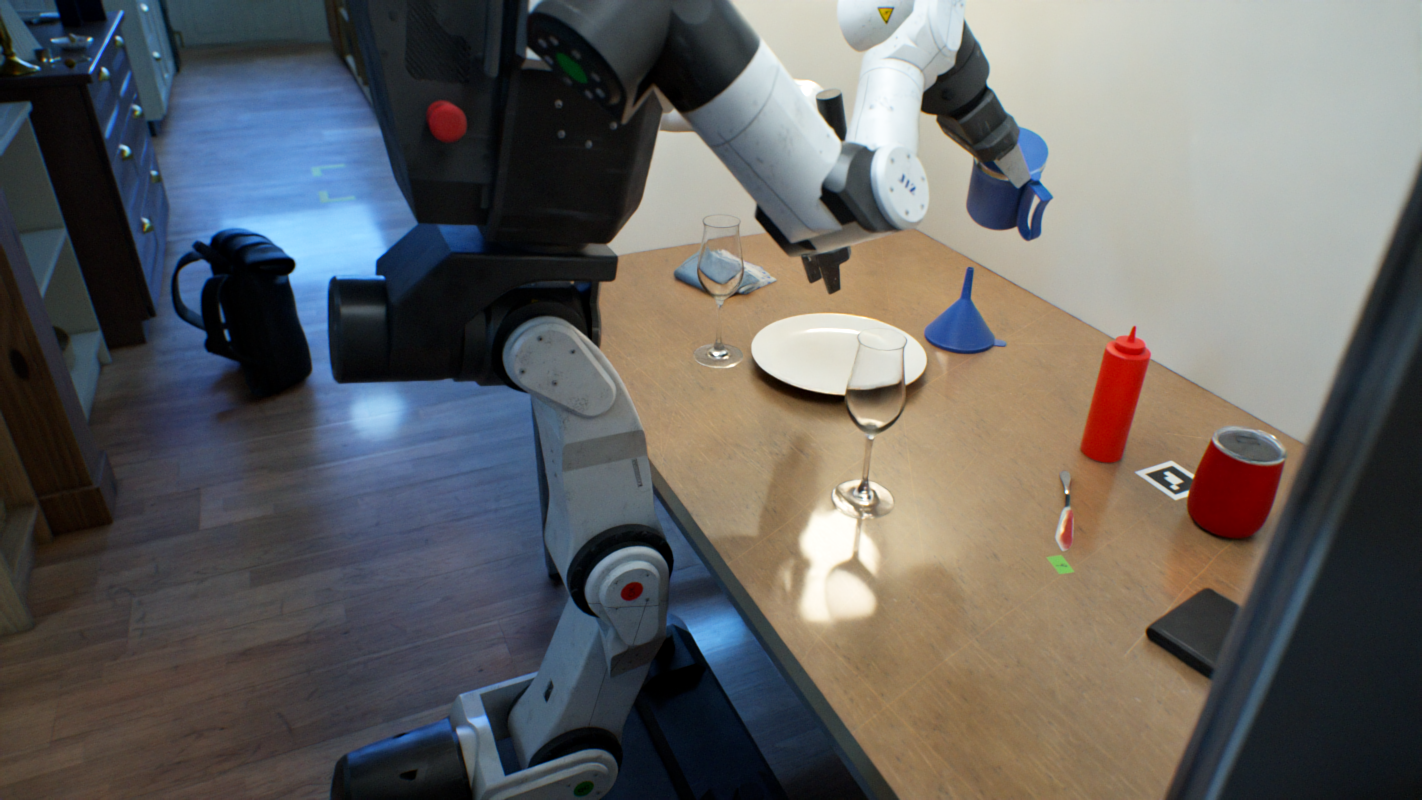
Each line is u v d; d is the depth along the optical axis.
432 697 1.854
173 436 2.632
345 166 4.783
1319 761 0.546
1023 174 1.119
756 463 1.266
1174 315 1.485
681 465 1.259
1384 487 0.412
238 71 6.635
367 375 0.982
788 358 1.509
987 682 0.942
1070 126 1.597
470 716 1.391
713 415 1.369
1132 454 1.301
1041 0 1.598
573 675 1.316
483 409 2.786
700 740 1.541
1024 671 0.955
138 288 3.017
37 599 2.066
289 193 4.413
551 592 2.118
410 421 2.722
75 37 2.965
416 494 2.422
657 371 1.478
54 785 1.664
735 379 1.461
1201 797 0.512
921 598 1.045
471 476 2.495
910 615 1.022
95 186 2.835
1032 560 1.104
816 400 1.411
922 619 1.017
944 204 1.939
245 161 4.829
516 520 2.338
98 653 1.934
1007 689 0.935
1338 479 0.406
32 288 2.091
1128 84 1.475
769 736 1.789
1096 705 0.919
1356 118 1.178
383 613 2.051
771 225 0.873
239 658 1.931
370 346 0.960
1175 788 0.528
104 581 2.120
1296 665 0.463
